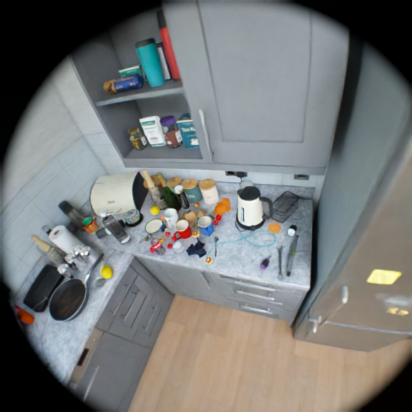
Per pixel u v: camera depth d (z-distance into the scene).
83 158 1.410
